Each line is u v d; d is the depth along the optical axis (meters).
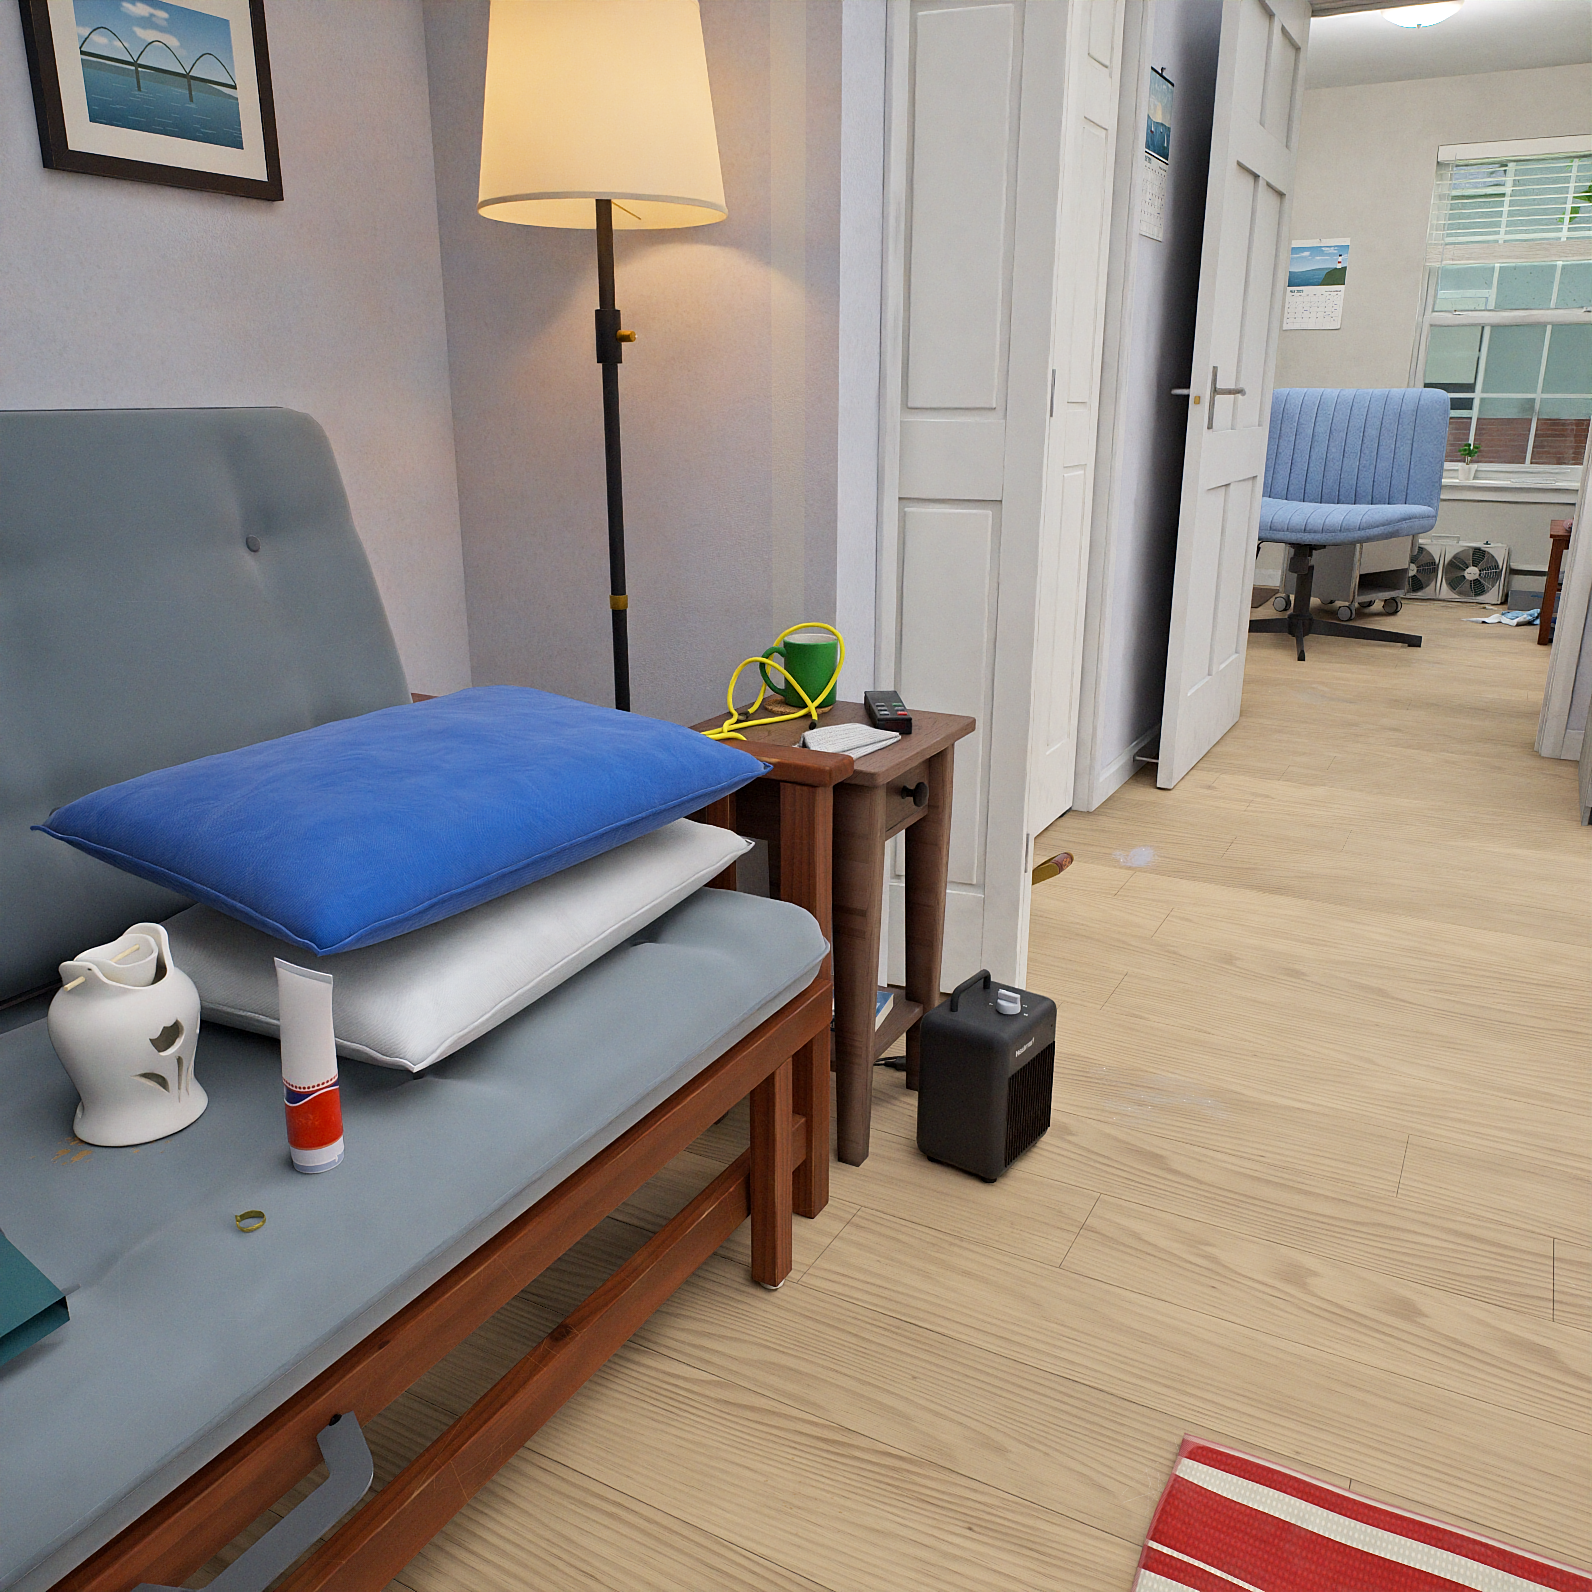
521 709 1.414
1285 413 5.803
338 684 1.654
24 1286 0.807
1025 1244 1.674
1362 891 2.851
